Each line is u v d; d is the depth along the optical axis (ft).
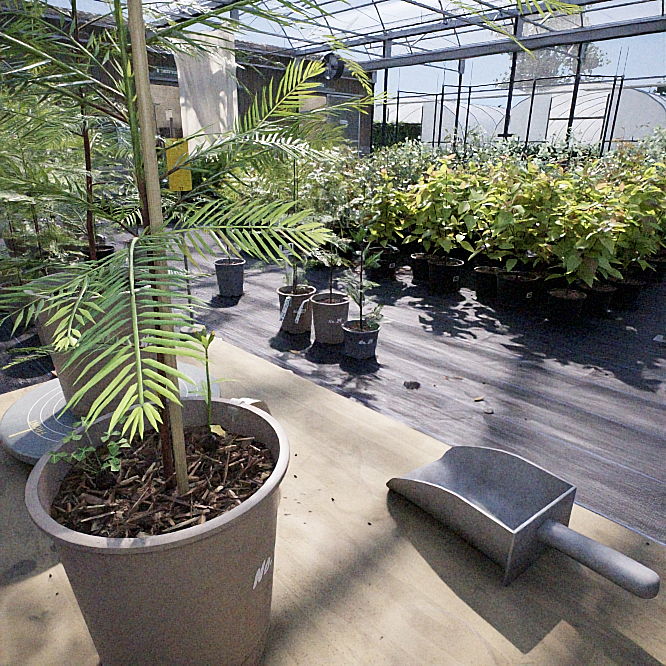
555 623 1.531
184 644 1.139
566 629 1.512
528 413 5.468
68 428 2.357
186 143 6.472
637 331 7.947
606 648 1.455
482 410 5.528
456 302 9.388
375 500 2.062
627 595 1.628
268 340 7.503
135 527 1.092
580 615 1.558
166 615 1.084
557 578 1.692
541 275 9.493
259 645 1.355
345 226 14.238
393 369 6.543
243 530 1.106
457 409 5.541
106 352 0.486
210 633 1.160
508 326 8.140
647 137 16.514
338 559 1.766
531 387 6.064
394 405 5.625
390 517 1.968
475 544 1.767
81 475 1.267
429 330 7.946
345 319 7.318
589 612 1.568
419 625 1.523
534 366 6.654
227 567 1.109
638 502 4.098
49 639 1.475
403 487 1.996
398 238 13.965
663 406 5.629
